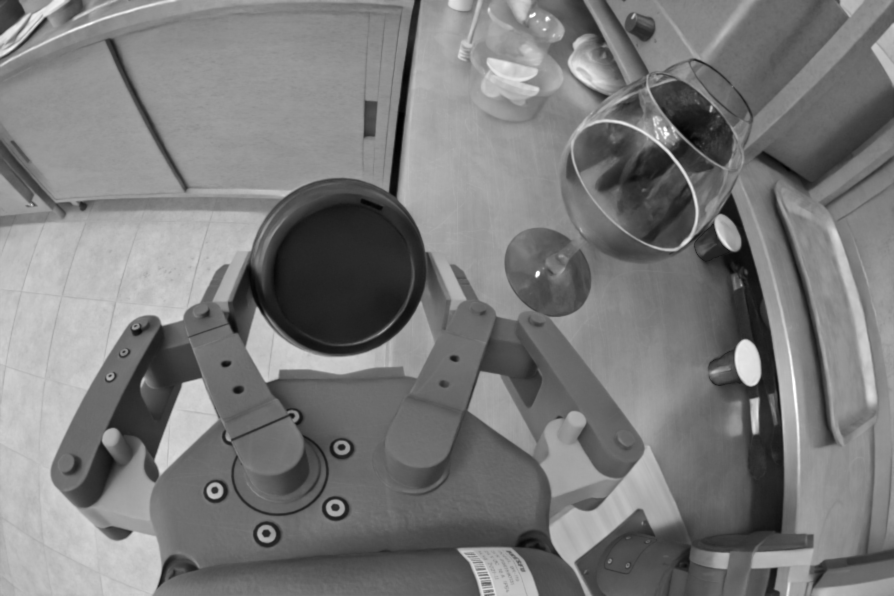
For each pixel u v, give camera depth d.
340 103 0.821
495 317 0.116
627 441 0.079
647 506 0.286
